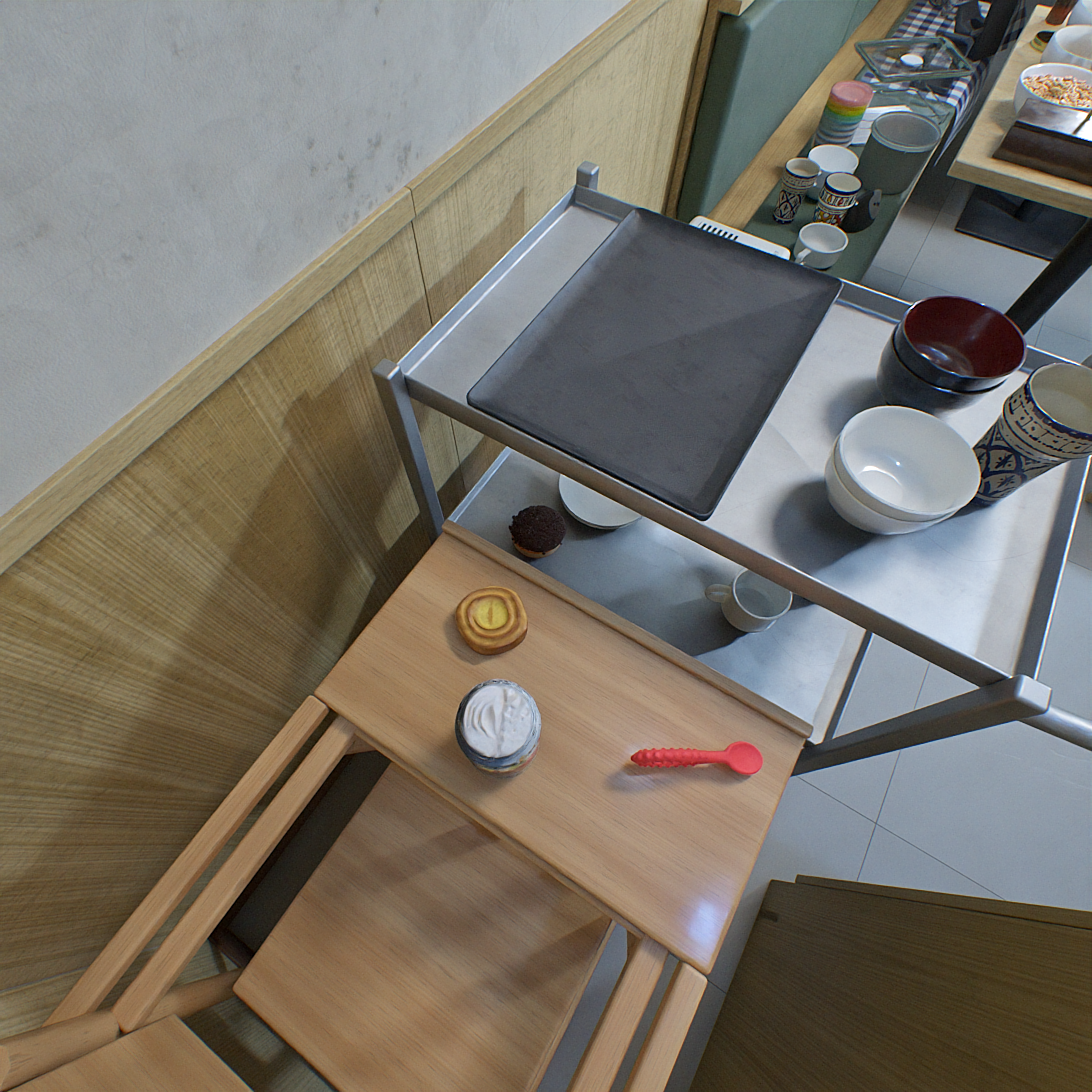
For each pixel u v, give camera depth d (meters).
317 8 0.427
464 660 0.604
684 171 1.218
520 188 0.764
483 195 0.703
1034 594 0.503
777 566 0.500
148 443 0.472
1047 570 0.506
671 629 0.856
